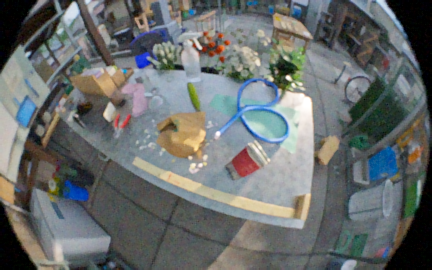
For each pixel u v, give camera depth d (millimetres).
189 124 488
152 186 1250
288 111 543
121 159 492
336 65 2201
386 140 408
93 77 535
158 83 699
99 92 682
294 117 525
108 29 4259
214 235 995
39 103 504
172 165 468
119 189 1238
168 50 772
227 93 614
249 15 4144
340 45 3207
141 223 1060
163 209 1134
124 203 1161
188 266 839
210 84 653
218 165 457
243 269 790
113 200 1173
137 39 1128
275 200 380
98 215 1068
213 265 839
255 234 963
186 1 3613
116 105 656
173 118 467
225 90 624
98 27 3616
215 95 612
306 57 2267
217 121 542
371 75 1886
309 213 969
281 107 555
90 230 763
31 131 1263
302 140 471
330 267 511
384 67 1183
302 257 739
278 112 526
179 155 473
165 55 819
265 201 383
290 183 400
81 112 575
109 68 669
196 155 480
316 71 2002
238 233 986
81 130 603
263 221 352
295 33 1339
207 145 496
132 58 2715
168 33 2202
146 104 623
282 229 946
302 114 530
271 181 413
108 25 4105
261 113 546
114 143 533
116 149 517
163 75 733
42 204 402
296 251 794
